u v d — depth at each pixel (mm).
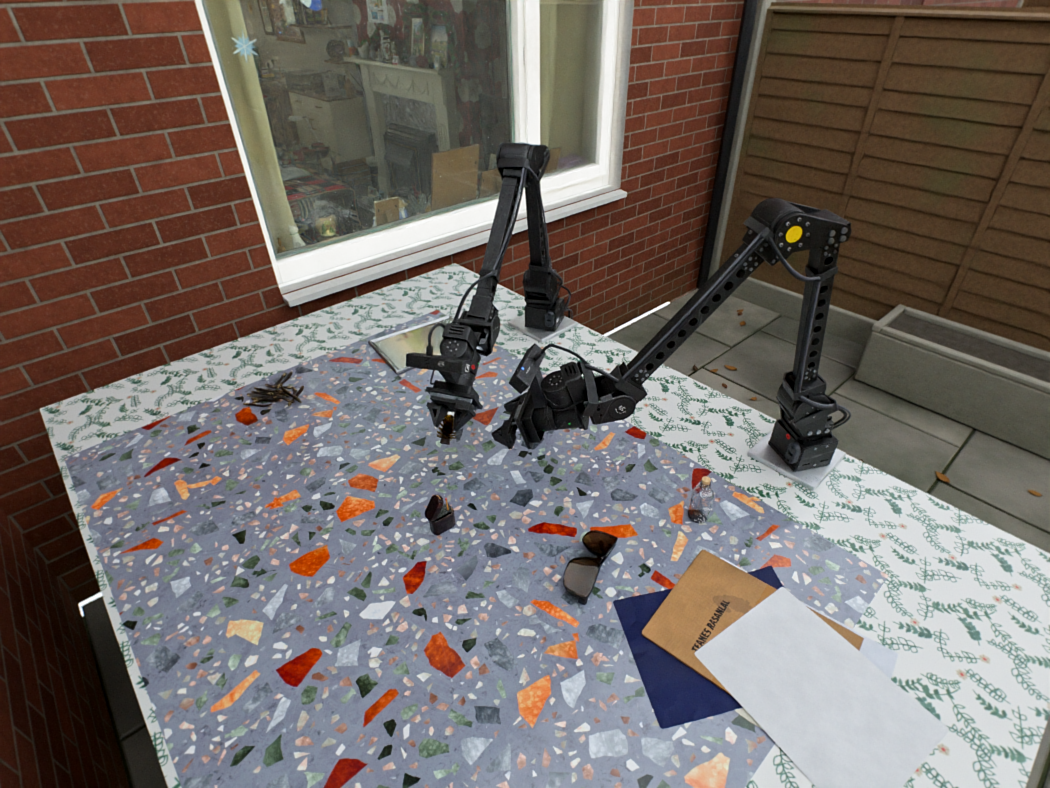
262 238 1864
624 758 762
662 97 2872
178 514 1125
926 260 2913
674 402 1405
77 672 1593
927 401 2788
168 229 1673
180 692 840
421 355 1078
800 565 1010
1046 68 2303
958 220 2743
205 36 1534
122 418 1379
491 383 1480
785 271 3512
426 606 953
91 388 1716
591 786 736
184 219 1689
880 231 3018
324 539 1071
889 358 2843
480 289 1220
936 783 732
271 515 1120
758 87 3169
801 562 1015
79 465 1244
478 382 1484
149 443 1301
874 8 2653
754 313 3640
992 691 826
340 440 1302
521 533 1077
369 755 769
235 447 1287
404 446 1283
